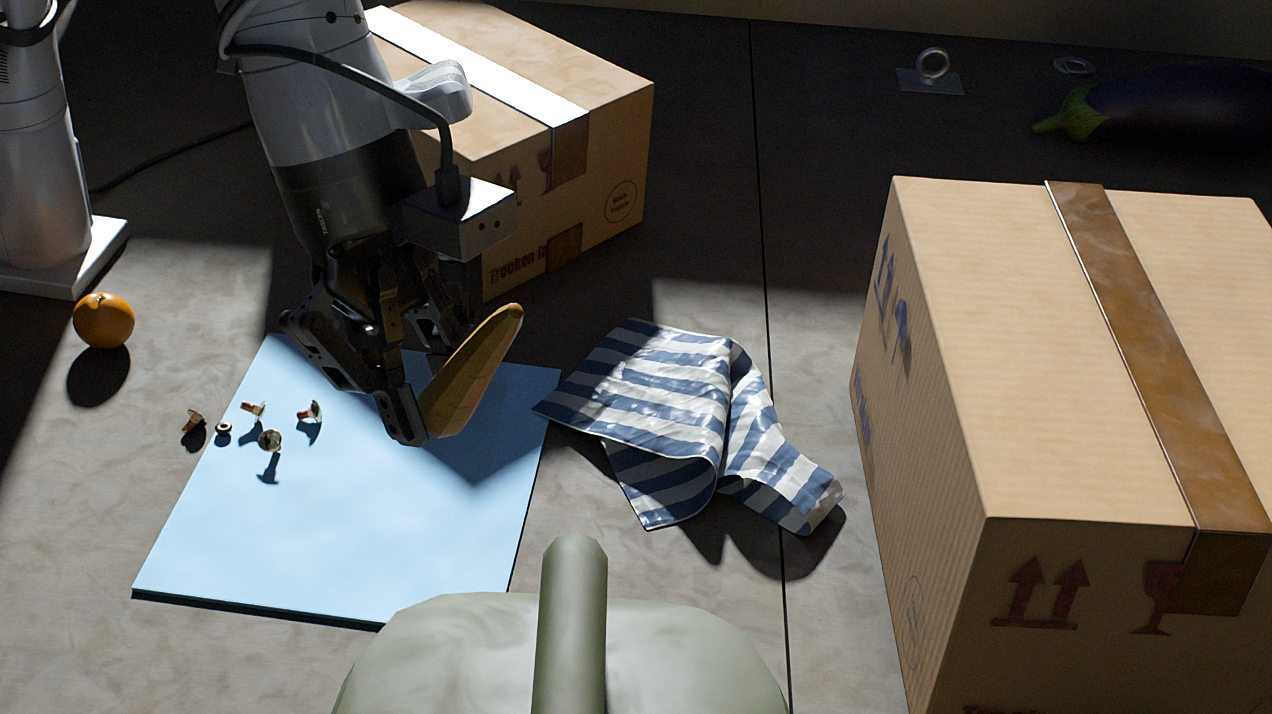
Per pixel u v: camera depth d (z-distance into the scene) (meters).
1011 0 1.877
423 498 1.129
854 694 1.005
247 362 1.258
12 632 1.001
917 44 1.878
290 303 1.332
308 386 1.230
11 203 1.272
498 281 1.349
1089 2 1.873
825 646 1.038
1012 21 1.894
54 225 1.299
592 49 1.804
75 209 1.313
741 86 1.748
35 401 1.198
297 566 1.062
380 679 0.464
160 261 1.373
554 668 0.408
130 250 1.384
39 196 1.275
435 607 0.494
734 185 1.557
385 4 1.872
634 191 1.447
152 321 1.296
